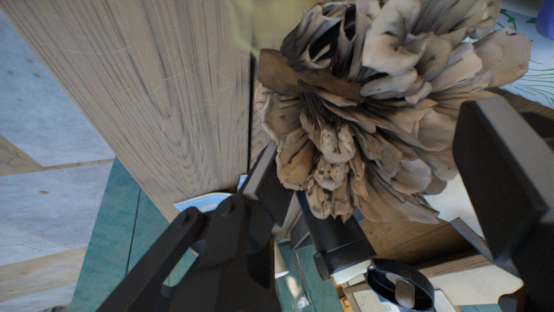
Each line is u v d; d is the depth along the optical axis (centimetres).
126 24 11.7
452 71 6.5
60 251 173.5
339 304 85.3
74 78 13.0
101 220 78.3
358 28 5.9
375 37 5.0
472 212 19.6
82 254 190.0
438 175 7.3
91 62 12.7
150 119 17.0
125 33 12.1
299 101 8.1
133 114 16.2
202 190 28.2
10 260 160.7
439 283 48.1
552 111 26.8
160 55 13.5
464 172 5.5
